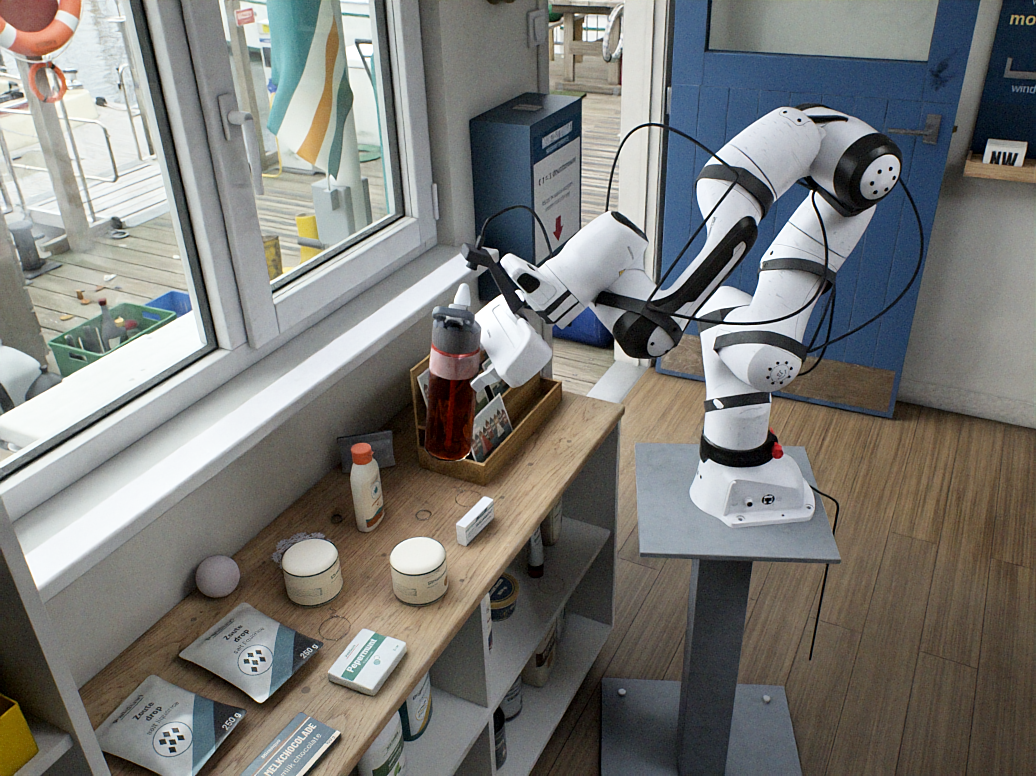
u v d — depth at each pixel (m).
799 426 3.285
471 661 1.711
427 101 1.961
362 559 1.611
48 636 0.912
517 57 2.179
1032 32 2.679
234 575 1.521
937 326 3.224
